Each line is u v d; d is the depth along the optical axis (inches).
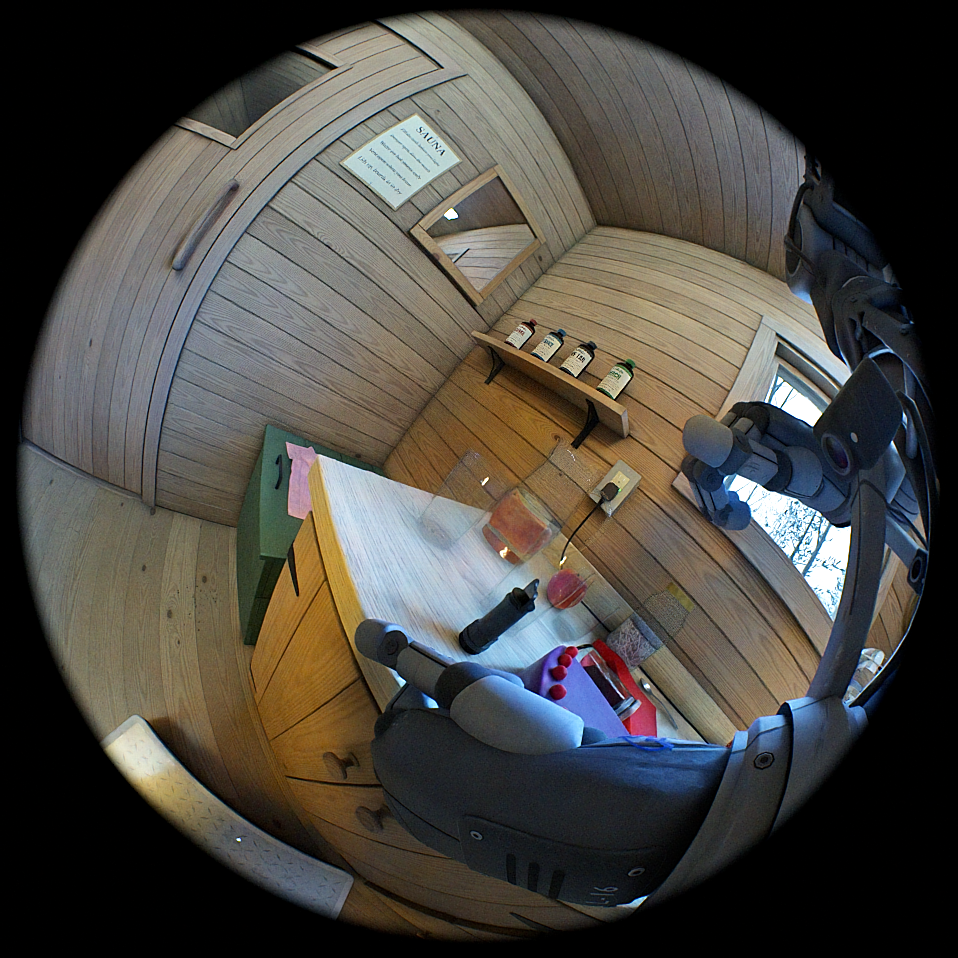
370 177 15.24
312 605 8.89
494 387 35.34
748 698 8.93
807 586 9.71
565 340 30.84
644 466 22.08
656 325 23.95
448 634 8.00
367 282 25.15
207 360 18.11
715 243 17.93
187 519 24.44
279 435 27.93
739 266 16.76
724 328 18.60
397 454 43.34
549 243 32.94
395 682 5.19
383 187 16.97
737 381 16.96
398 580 8.64
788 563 12.05
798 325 11.59
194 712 8.16
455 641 7.91
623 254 28.66
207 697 11.03
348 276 23.32
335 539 8.13
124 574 9.76
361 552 8.42
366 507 10.85
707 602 15.34
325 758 4.75
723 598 14.52
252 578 18.45
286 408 28.93
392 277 26.38
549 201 26.87
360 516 10.03
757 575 13.03
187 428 20.02
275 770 9.95
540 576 19.14
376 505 11.59
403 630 3.47
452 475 35.10
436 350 37.19
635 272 26.88
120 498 13.21
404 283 27.76
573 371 25.14
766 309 14.70
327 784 5.90
